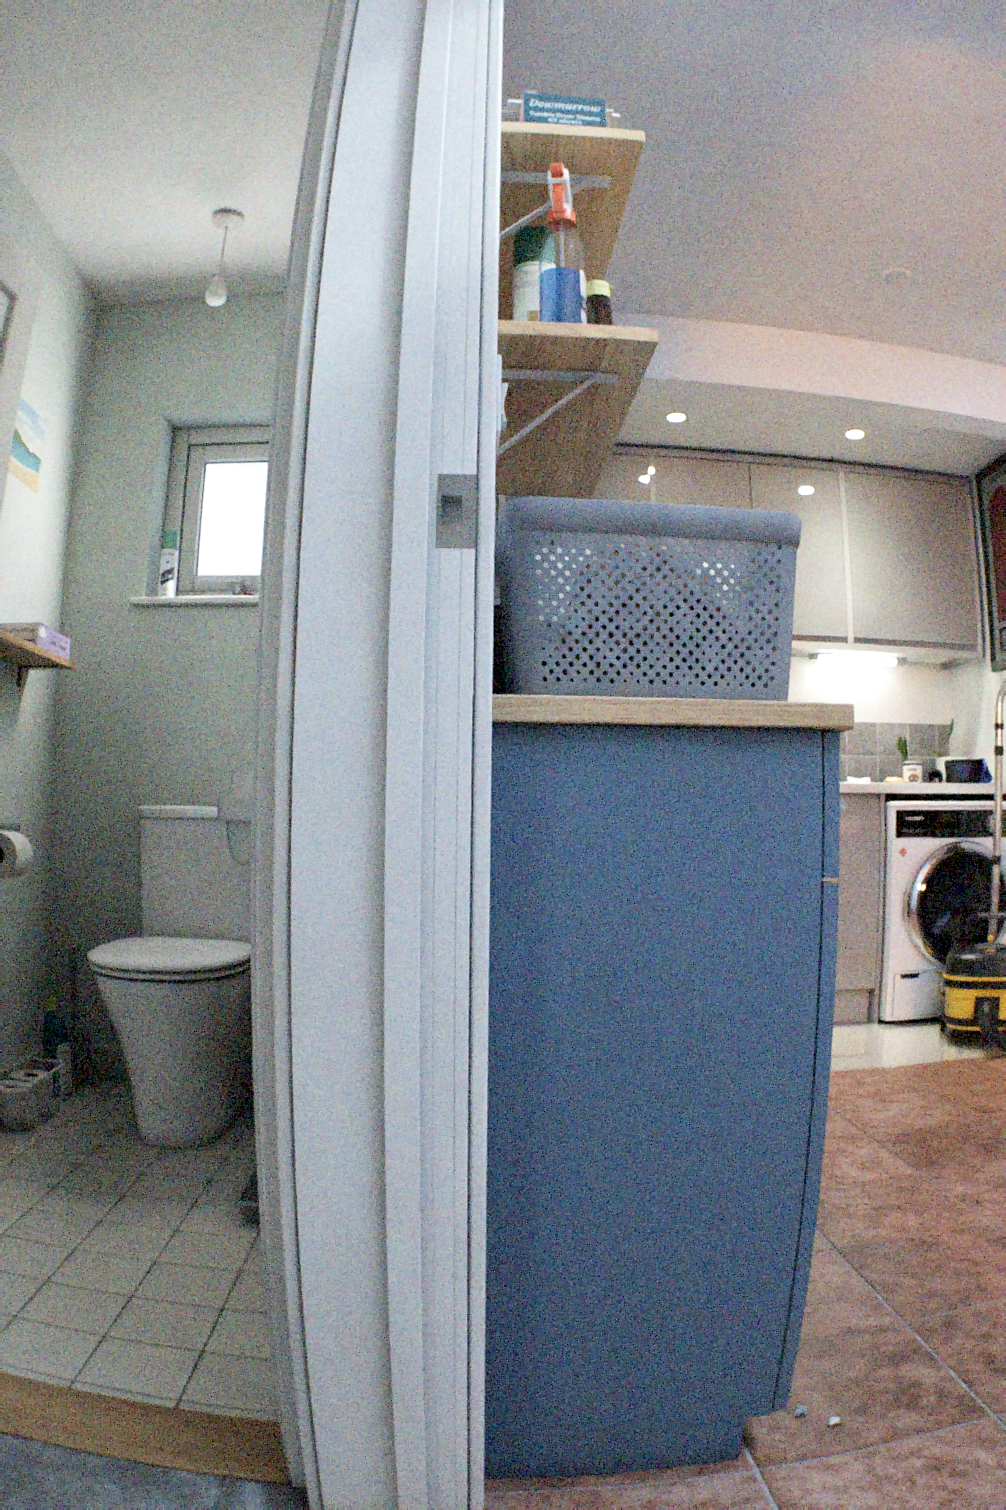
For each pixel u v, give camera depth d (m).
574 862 0.959
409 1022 0.832
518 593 0.994
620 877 0.960
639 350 1.061
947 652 3.949
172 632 2.744
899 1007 3.520
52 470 2.575
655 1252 0.940
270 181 2.205
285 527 0.870
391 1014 0.831
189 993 2.032
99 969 2.024
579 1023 0.951
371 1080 0.839
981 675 4.018
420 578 0.853
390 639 0.849
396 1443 0.805
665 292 2.815
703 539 0.996
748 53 1.656
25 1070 2.262
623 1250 0.939
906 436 3.642
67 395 2.617
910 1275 1.405
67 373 2.592
